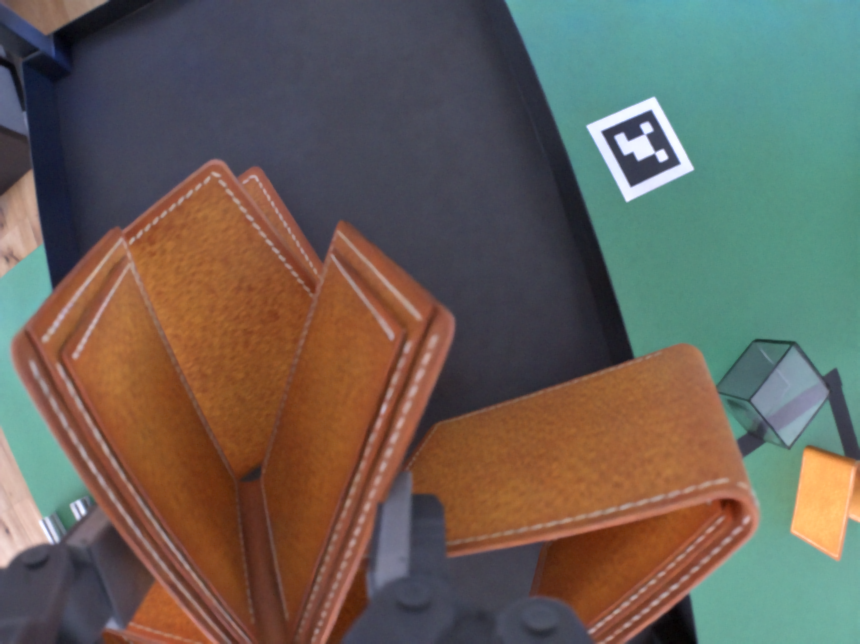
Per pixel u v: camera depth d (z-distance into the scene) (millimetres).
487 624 73
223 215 155
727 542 98
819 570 519
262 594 144
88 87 220
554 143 197
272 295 173
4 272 1331
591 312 218
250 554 159
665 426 128
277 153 219
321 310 157
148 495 95
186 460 131
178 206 149
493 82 217
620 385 167
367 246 138
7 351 537
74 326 91
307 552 123
